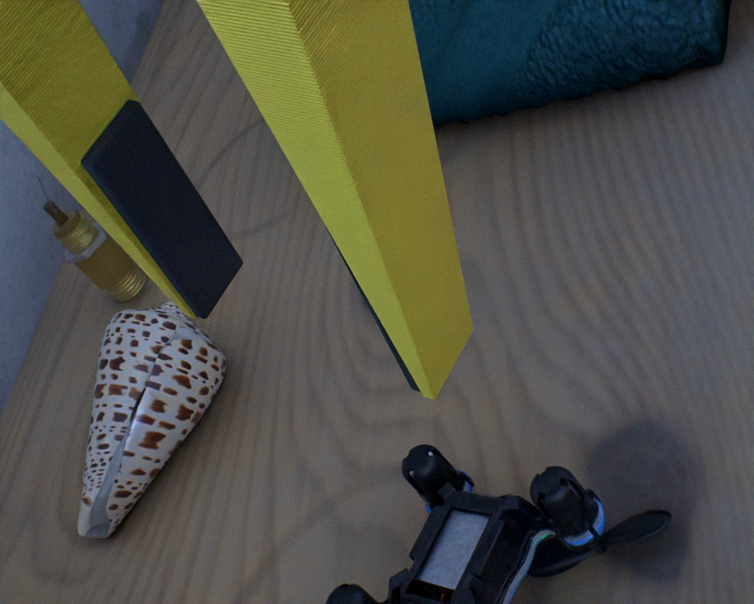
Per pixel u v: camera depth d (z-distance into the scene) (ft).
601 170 0.958
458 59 1.050
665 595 0.662
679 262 0.836
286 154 0.323
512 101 1.043
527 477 0.778
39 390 1.238
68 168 0.416
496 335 0.892
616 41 0.949
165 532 0.954
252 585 0.855
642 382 0.779
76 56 0.403
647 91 0.997
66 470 1.102
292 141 0.315
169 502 0.979
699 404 0.740
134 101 0.427
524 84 1.019
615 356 0.809
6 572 1.042
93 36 0.408
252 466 0.950
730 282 0.796
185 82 1.605
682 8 0.929
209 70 1.586
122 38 1.897
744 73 0.941
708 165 0.889
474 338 0.904
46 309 1.362
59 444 1.141
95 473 0.981
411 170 0.349
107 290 1.259
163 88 1.636
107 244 1.225
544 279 0.905
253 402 1.009
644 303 0.828
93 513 0.975
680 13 0.928
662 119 0.959
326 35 0.279
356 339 0.988
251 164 1.322
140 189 0.439
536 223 0.959
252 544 0.885
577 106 1.040
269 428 0.971
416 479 0.723
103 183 0.422
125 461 0.962
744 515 0.668
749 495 0.675
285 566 0.849
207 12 0.279
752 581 0.638
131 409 0.983
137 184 0.437
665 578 0.669
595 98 1.033
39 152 0.417
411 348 0.404
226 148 1.387
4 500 1.127
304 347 1.022
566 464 0.767
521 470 0.786
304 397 0.973
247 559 0.877
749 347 0.749
